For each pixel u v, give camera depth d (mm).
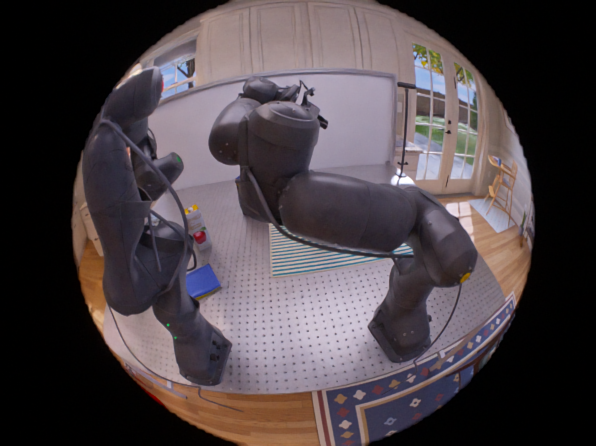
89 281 1615
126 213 234
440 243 313
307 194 276
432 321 549
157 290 346
